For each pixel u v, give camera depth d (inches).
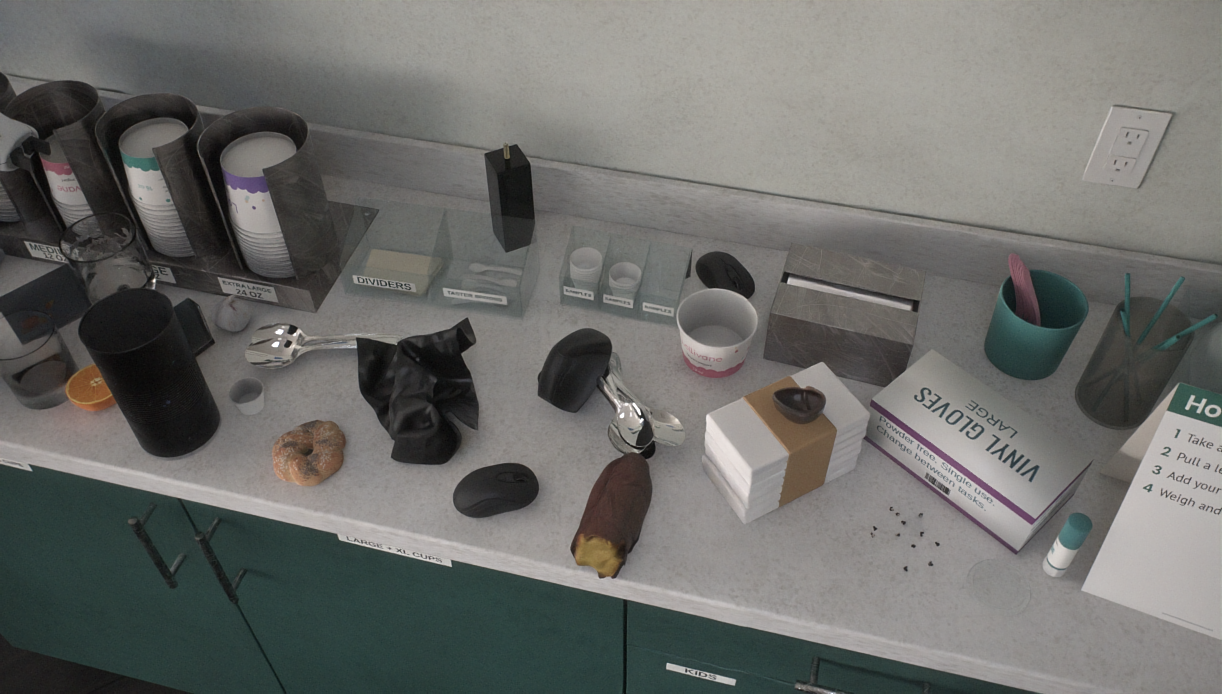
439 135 61.71
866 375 53.22
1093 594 45.39
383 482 49.45
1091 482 49.43
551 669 56.57
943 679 46.98
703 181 59.32
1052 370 53.43
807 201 58.08
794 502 48.67
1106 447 50.83
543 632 53.56
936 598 45.28
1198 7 45.67
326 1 56.81
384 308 57.33
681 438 49.69
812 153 56.13
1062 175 53.33
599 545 45.00
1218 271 54.24
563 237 61.31
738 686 52.51
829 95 53.33
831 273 54.13
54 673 79.85
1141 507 42.83
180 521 54.70
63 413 52.31
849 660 47.84
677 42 53.29
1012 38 48.76
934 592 45.48
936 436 47.62
